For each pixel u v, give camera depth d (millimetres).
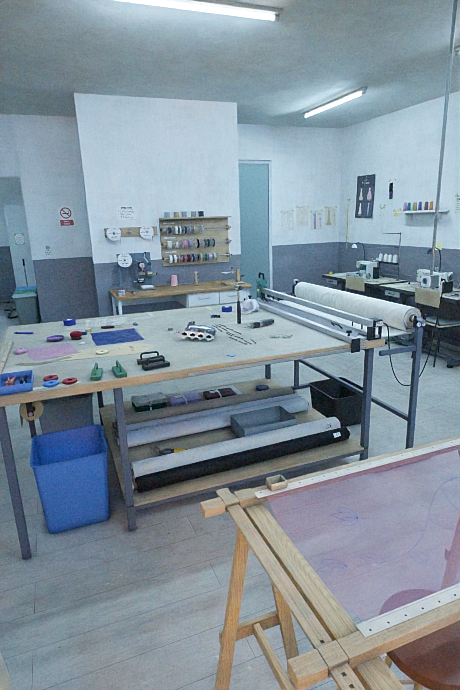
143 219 5090
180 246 5298
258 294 4077
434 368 4920
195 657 1777
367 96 5074
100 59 3630
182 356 2559
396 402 4079
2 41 3210
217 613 1970
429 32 3310
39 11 2775
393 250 6247
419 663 1192
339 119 6265
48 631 1912
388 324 3035
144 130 4870
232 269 5231
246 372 4995
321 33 3258
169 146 5002
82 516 2536
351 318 2875
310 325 3103
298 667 875
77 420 3277
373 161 6389
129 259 4908
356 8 2879
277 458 2895
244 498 1403
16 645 1854
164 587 2118
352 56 3759
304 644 1815
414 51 3693
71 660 1782
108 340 2953
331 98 5107
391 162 6067
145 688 1666
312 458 2881
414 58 3863
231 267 5218
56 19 2891
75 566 2266
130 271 5177
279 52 3608
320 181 7020
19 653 1819
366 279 6242
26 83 4187
